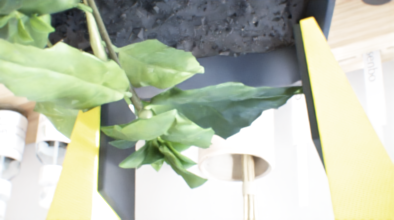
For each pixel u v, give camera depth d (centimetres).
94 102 17.5
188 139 15.8
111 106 18.0
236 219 67.6
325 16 23.0
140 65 21.0
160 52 20.6
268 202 66.7
